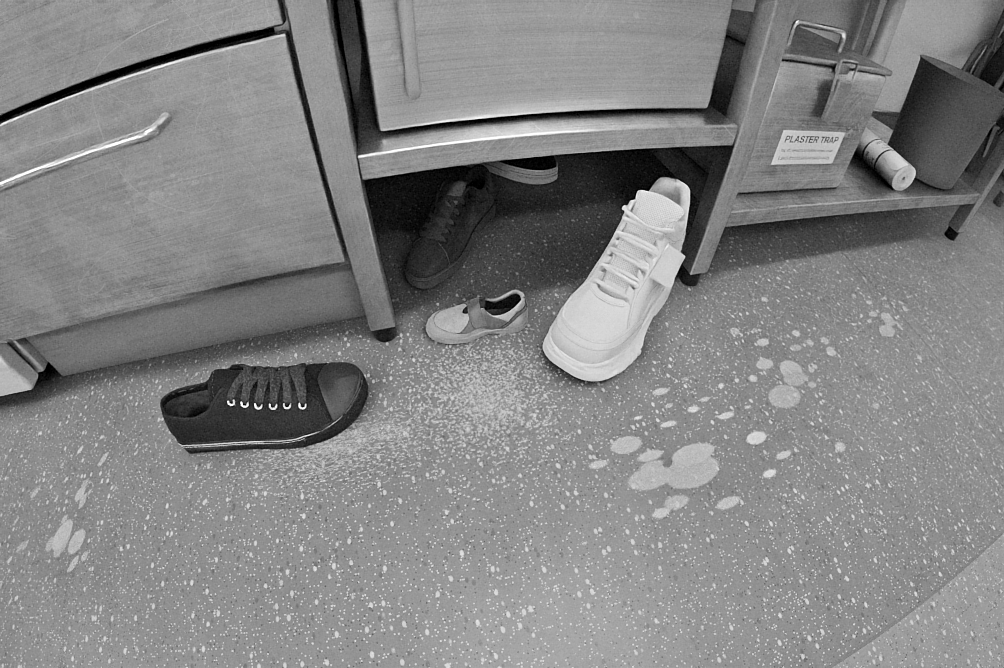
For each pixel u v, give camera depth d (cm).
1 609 34.3
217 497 48.3
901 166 68.4
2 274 37.8
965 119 62.1
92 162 34.2
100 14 25.7
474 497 49.9
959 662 32.1
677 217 54.3
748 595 41.3
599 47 44.4
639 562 44.6
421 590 42.8
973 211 80.2
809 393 58.6
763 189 65.9
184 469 50.4
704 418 56.5
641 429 55.7
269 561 43.8
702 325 67.5
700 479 50.8
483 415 57.2
